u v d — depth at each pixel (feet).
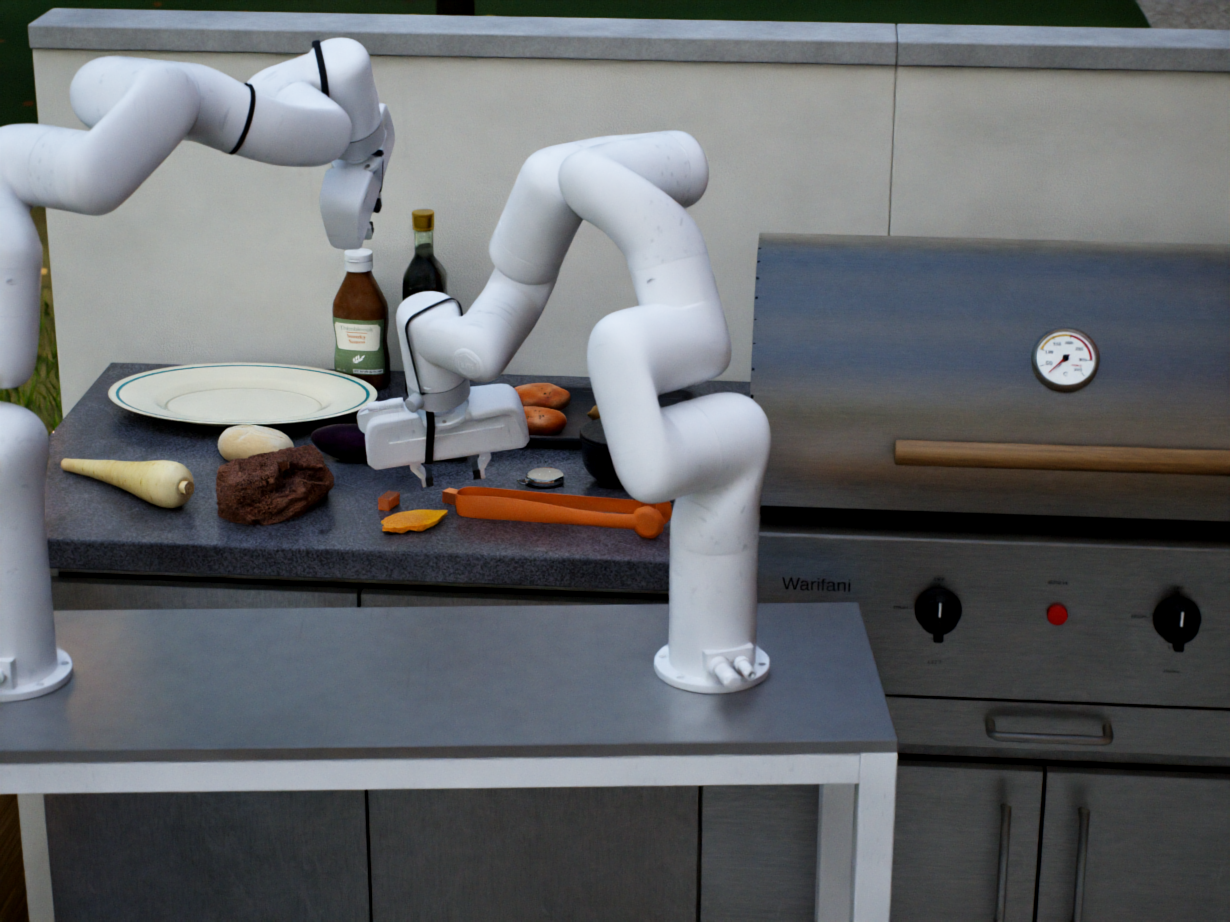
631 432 8.424
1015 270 10.105
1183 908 10.231
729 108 11.328
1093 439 9.756
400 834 10.432
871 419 9.828
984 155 11.302
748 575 8.770
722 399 8.625
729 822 10.274
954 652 9.897
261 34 11.357
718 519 8.651
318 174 11.611
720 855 10.333
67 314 11.972
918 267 10.139
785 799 10.213
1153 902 10.233
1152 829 10.114
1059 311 9.929
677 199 8.852
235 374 11.656
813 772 8.546
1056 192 11.334
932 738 10.063
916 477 9.829
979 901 10.303
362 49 9.470
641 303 8.639
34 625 8.762
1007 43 11.077
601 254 11.629
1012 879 10.253
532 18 11.571
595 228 11.586
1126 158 11.250
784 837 10.277
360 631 9.302
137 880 10.626
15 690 8.769
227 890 10.605
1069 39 11.140
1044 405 9.781
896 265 10.155
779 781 8.555
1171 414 9.738
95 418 11.294
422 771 8.503
